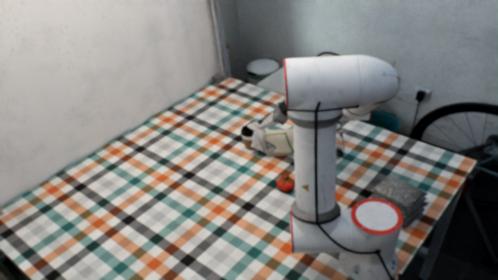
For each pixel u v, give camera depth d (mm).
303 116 868
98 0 1392
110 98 1594
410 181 1383
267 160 1515
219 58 1913
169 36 1685
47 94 1389
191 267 1177
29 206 1413
